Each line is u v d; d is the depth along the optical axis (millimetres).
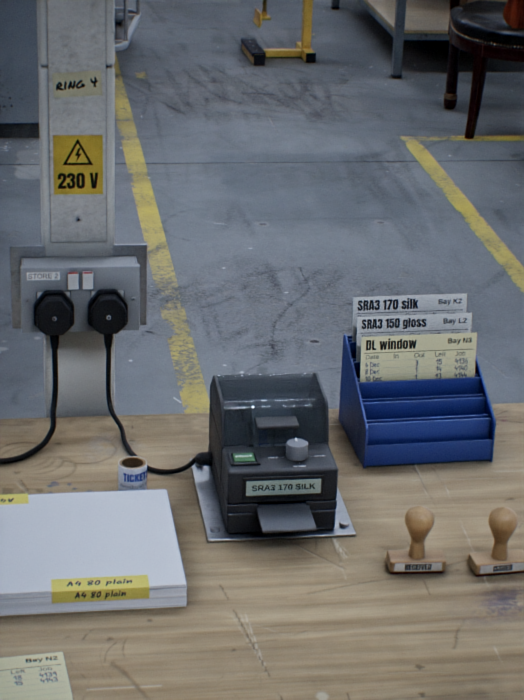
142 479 1885
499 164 6184
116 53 7627
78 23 1923
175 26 8208
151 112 6693
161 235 5307
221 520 1860
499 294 4927
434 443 2002
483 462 2023
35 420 2088
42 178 1994
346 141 6400
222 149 6239
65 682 1565
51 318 1993
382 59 7704
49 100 1954
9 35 6116
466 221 5546
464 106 6957
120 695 1550
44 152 1981
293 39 8030
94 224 2024
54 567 1709
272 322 4660
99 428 2073
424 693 1570
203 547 1809
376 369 2030
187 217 5486
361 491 1942
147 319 4648
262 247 5238
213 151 6210
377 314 2061
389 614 1697
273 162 6104
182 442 2045
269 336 4565
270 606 1703
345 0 8966
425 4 7829
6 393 4161
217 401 1884
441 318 2053
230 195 5721
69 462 1985
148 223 5411
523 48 6273
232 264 5085
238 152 6209
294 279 4983
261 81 7234
